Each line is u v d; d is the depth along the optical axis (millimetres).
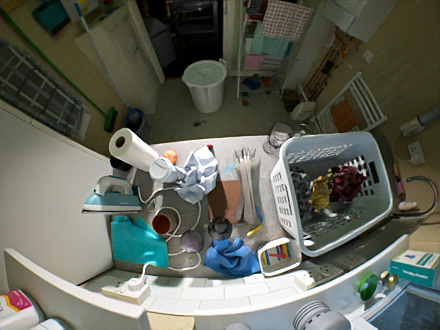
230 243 507
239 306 283
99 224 456
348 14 493
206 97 1432
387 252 267
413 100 421
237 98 1789
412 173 493
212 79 1285
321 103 1454
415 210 448
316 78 1394
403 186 562
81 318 68
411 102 439
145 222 526
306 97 1684
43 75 374
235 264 459
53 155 274
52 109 496
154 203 552
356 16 458
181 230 527
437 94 251
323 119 1379
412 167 493
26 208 161
